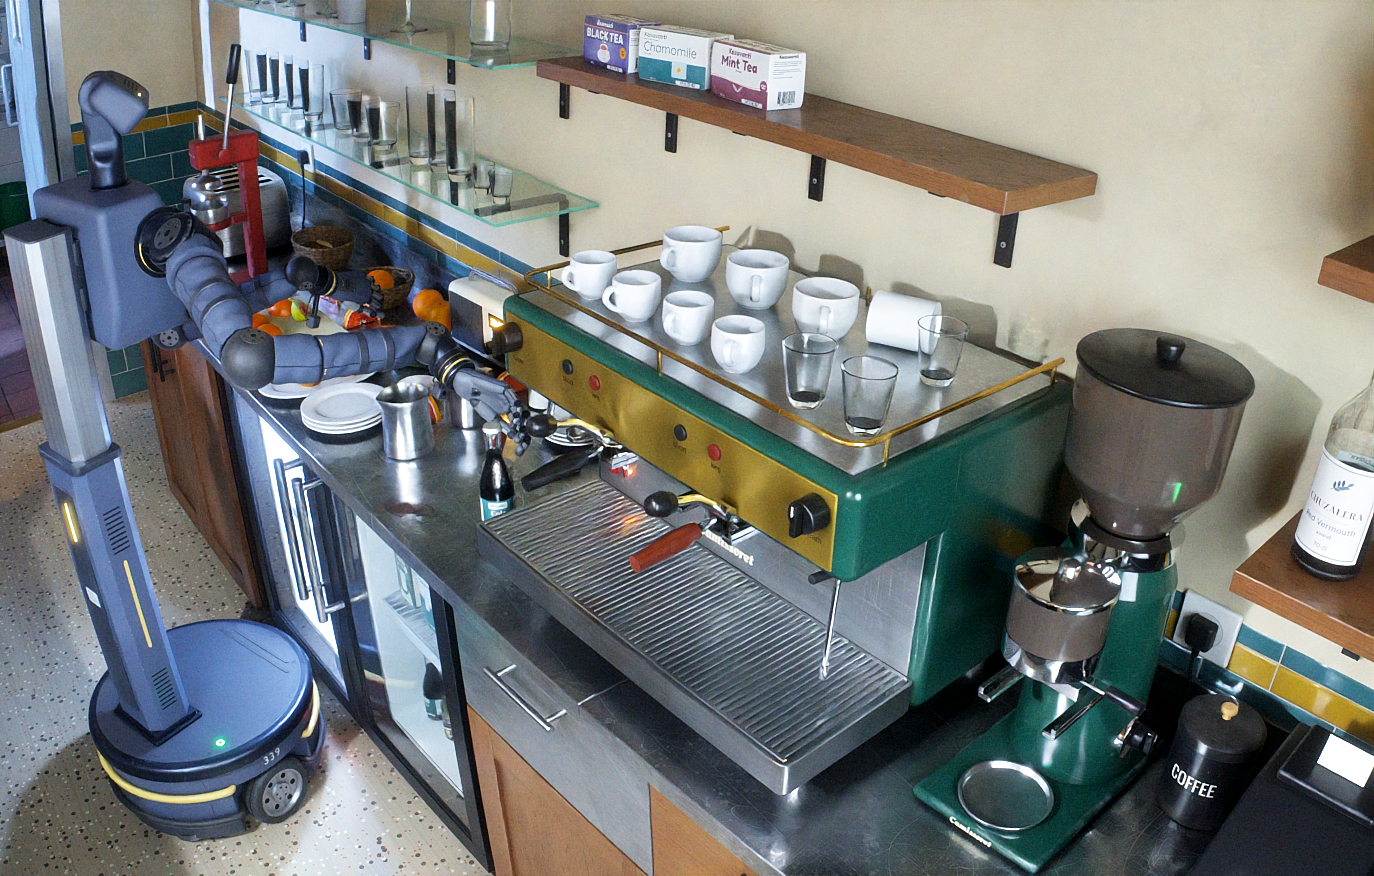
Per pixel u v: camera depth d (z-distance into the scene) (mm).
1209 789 1297
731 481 1234
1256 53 1150
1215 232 1256
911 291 1591
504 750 1707
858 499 1120
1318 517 1124
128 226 1601
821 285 1449
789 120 1402
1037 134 1371
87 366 1670
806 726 1350
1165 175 1274
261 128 3137
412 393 1923
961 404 1235
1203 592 1421
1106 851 1289
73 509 1740
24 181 4769
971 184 1216
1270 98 1158
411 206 2549
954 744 1433
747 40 1507
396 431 1864
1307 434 1257
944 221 1512
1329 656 1323
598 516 1632
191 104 3540
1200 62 1197
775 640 1492
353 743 2445
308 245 2760
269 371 1519
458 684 1816
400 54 2385
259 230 2471
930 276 1559
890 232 1581
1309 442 1259
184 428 2670
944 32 1410
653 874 1490
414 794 2342
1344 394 1211
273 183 2696
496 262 2349
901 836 1281
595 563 1525
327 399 2001
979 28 1373
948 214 1503
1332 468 1098
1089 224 1364
